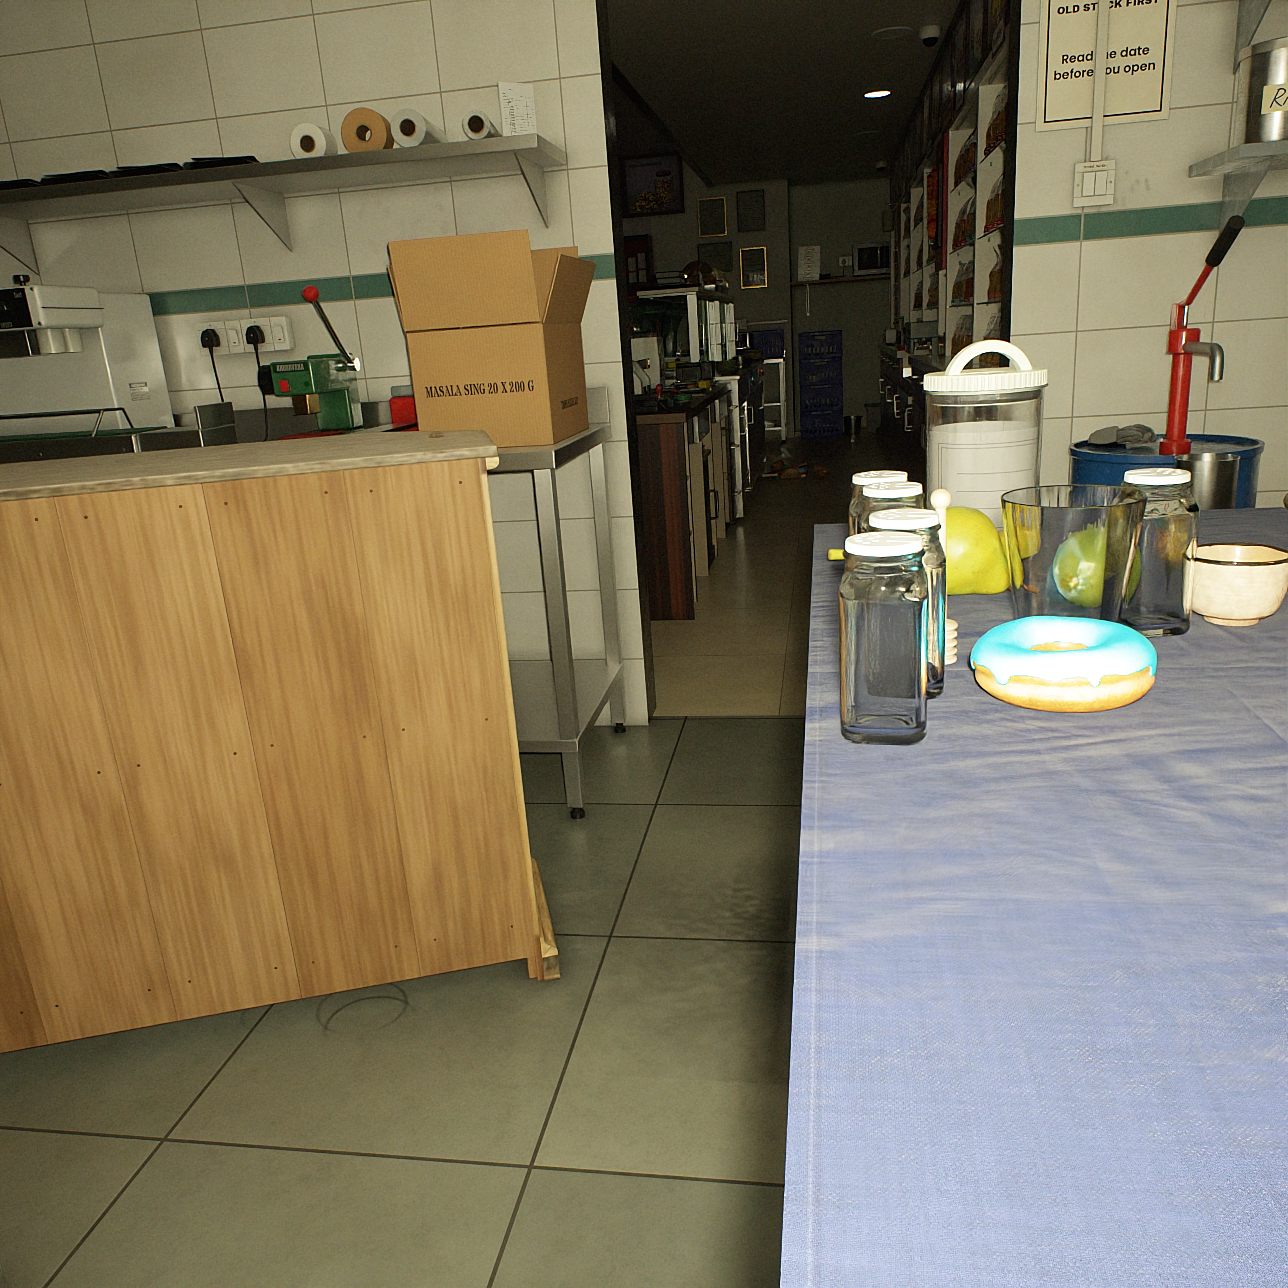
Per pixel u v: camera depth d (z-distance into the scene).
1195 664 0.620
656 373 5.333
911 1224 0.252
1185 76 2.240
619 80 5.155
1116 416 2.468
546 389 2.160
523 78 2.456
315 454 1.585
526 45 2.434
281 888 1.638
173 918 1.614
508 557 2.825
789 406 9.783
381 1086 1.556
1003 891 0.394
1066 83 2.277
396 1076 1.575
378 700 1.593
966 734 0.541
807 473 7.476
